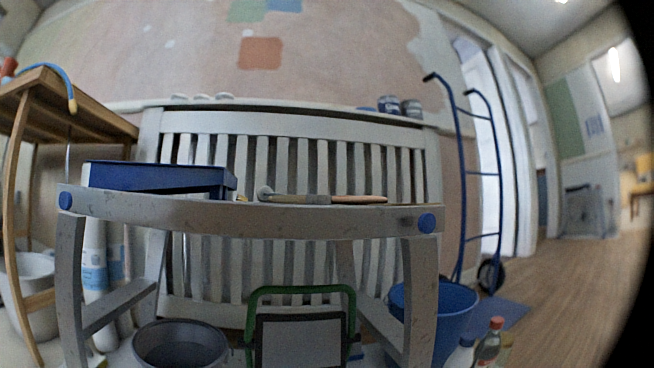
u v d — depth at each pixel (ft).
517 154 3.539
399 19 3.364
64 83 0.984
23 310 0.560
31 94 0.813
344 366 1.028
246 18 3.093
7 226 0.625
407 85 3.072
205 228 0.735
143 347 1.002
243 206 0.756
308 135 2.230
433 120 3.006
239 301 1.933
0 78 0.940
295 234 0.751
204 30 3.014
